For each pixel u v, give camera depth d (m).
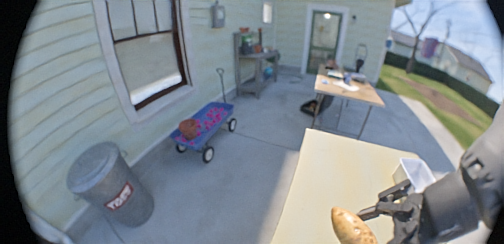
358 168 0.598
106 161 0.643
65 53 0.457
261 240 0.922
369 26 3.020
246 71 3.170
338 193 0.504
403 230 0.104
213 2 1.675
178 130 1.524
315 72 4.395
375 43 3.185
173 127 1.680
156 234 0.854
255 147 1.779
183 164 1.509
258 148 1.766
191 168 1.472
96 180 0.532
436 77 7.400
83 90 0.662
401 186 0.156
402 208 0.126
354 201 0.467
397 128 2.115
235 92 2.937
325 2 3.156
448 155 1.432
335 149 0.709
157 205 1.070
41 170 0.361
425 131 2.022
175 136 1.485
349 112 2.535
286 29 3.998
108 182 0.611
